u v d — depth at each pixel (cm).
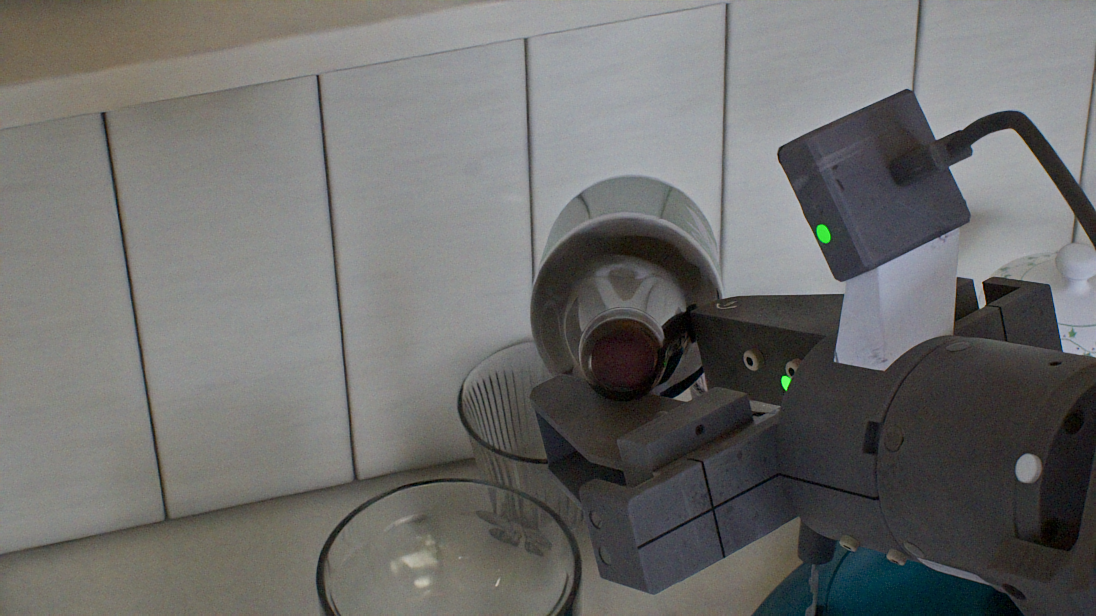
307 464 125.7
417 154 116.3
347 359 122.5
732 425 67.2
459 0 90.7
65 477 122.1
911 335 64.8
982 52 121.5
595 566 122.6
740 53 117.7
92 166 112.0
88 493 123.1
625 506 64.2
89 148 111.4
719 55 117.5
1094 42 123.0
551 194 119.7
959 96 122.7
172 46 89.0
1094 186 128.6
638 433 66.6
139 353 119.1
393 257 119.4
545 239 121.2
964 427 61.5
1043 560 58.7
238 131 113.0
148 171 112.9
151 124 111.5
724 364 76.4
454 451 127.8
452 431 126.9
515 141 117.3
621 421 69.6
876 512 64.2
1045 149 58.4
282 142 113.9
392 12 90.3
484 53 114.0
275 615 120.7
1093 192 128.8
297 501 126.4
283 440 124.4
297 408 123.4
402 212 118.0
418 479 127.4
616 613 120.3
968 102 123.1
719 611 120.2
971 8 119.7
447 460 128.0
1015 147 125.6
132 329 117.9
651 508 64.6
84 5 91.1
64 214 113.1
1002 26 120.9
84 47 89.0
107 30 89.8
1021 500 59.8
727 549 66.1
